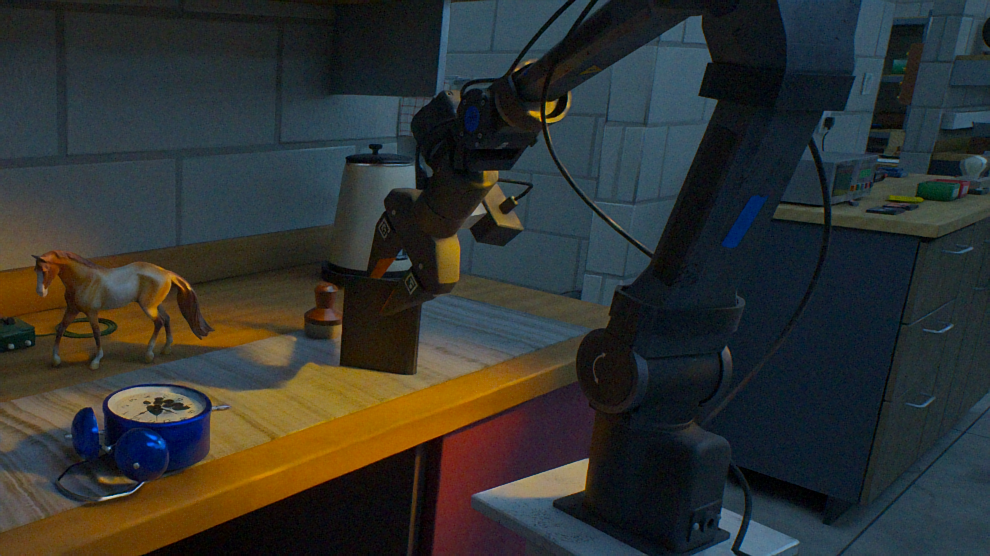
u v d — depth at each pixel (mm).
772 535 626
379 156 1422
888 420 2309
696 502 589
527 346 1131
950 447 2970
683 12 571
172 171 1404
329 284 1156
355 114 1646
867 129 3611
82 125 1281
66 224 1301
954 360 2699
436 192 842
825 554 2291
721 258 549
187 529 721
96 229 1336
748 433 2573
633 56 2385
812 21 484
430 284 887
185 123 1399
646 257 2562
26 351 1098
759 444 2553
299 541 1160
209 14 1385
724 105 522
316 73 1559
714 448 585
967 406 3018
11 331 1092
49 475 754
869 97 3536
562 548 610
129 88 1319
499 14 3254
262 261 1545
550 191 3190
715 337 589
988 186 2898
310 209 1624
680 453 585
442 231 869
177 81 1372
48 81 1233
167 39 1344
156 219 1404
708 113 2619
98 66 1278
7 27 1177
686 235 555
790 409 2475
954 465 2831
